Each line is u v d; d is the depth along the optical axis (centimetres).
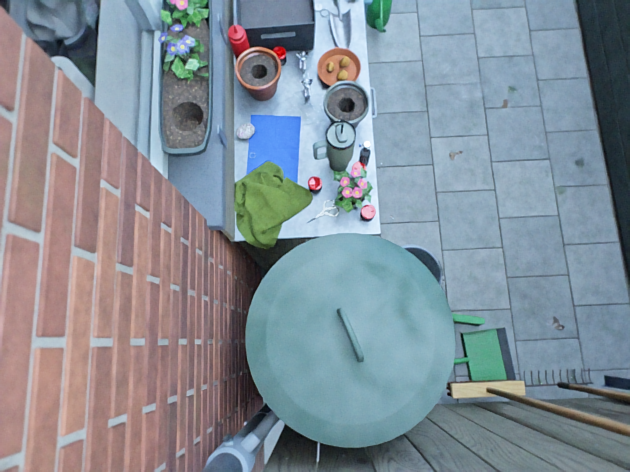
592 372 221.2
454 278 231.7
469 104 251.7
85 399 59.0
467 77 255.3
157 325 85.3
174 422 92.4
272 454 132.1
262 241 148.8
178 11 124.7
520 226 236.7
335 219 150.1
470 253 234.2
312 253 117.0
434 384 110.0
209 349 123.1
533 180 241.9
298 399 109.0
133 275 76.6
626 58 223.6
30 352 48.4
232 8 164.7
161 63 123.3
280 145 155.8
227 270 153.9
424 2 265.6
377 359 109.9
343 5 167.1
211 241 131.2
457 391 197.2
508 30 261.0
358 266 115.4
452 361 111.7
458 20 262.8
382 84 255.0
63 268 55.2
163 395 86.8
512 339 224.8
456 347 224.4
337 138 132.3
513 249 234.3
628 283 229.9
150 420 79.9
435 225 237.5
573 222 236.9
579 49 257.9
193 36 126.7
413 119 250.3
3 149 45.5
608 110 237.8
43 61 53.1
